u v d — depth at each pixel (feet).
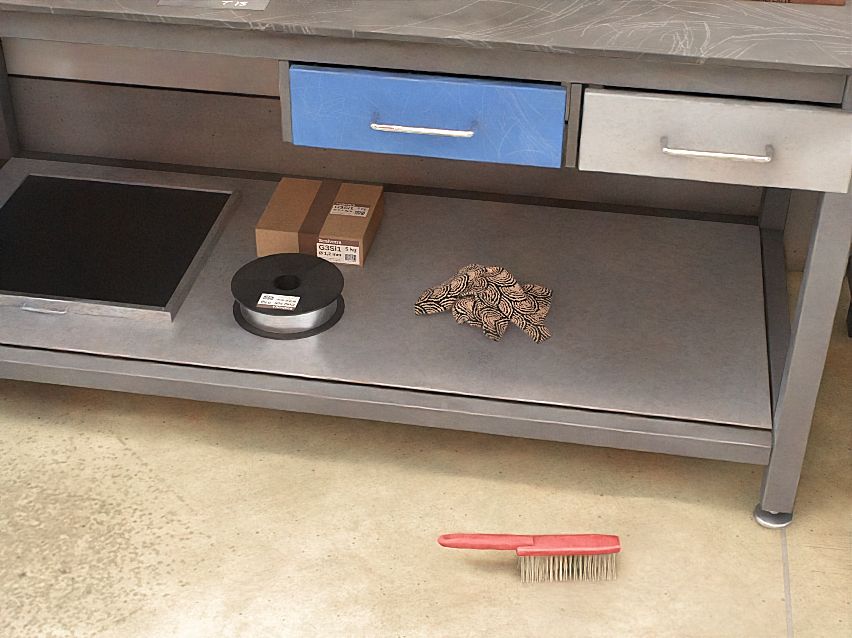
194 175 9.326
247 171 9.407
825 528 7.288
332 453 7.757
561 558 6.912
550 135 6.177
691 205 9.243
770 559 7.092
